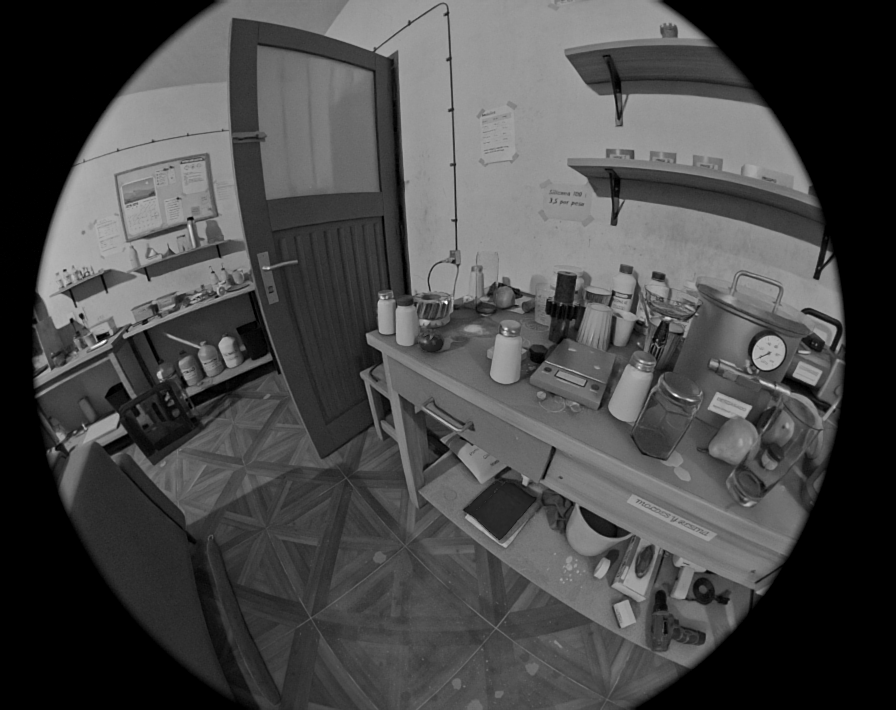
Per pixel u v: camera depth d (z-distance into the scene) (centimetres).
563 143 63.4
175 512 67.0
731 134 29.8
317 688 38.9
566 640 51.9
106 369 118.7
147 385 150.3
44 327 60.0
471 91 74.0
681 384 25.4
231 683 31.1
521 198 81.7
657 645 32.5
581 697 33.3
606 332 52.5
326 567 79.5
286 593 67.3
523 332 64.8
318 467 125.1
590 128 55.7
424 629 61.0
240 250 187.3
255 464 122.7
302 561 80.2
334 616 62.8
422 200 114.1
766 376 21.8
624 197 58.4
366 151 101.7
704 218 44.5
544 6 41.0
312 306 105.8
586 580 59.8
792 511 12.9
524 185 78.8
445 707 37.2
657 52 25.8
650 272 61.2
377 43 87.6
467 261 110.0
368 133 98.6
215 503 96.4
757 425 24.8
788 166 21.7
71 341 90.3
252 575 70.4
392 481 119.2
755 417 24.8
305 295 102.4
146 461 108.3
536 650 51.1
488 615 64.4
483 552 86.4
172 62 67.1
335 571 78.5
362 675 45.4
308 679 41.0
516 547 74.7
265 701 29.9
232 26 35.9
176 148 115.3
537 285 90.9
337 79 76.1
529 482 98.4
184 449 124.1
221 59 90.8
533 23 46.8
